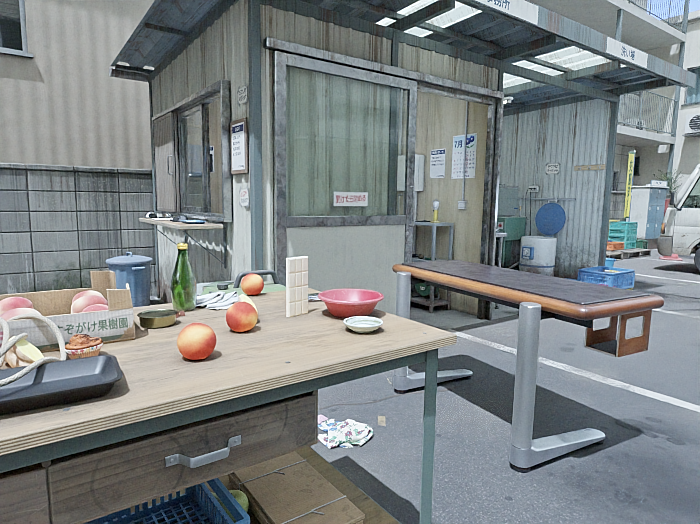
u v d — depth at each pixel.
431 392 1.136
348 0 3.194
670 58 14.782
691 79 5.239
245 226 3.118
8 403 0.667
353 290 1.377
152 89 4.798
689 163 14.553
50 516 0.700
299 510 1.231
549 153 6.172
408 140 3.594
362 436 2.169
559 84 4.740
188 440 0.808
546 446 2.004
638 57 4.476
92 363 0.833
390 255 3.634
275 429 0.908
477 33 3.992
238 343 1.025
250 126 2.922
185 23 3.802
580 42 3.880
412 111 3.580
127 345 1.000
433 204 4.608
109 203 4.937
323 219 3.225
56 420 0.662
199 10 3.554
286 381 0.856
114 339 1.017
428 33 3.862
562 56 4.463
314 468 1.516
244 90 2.970
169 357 0.929
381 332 1.127
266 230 3.045
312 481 1.359
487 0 3.173
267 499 1.275
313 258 3.226
